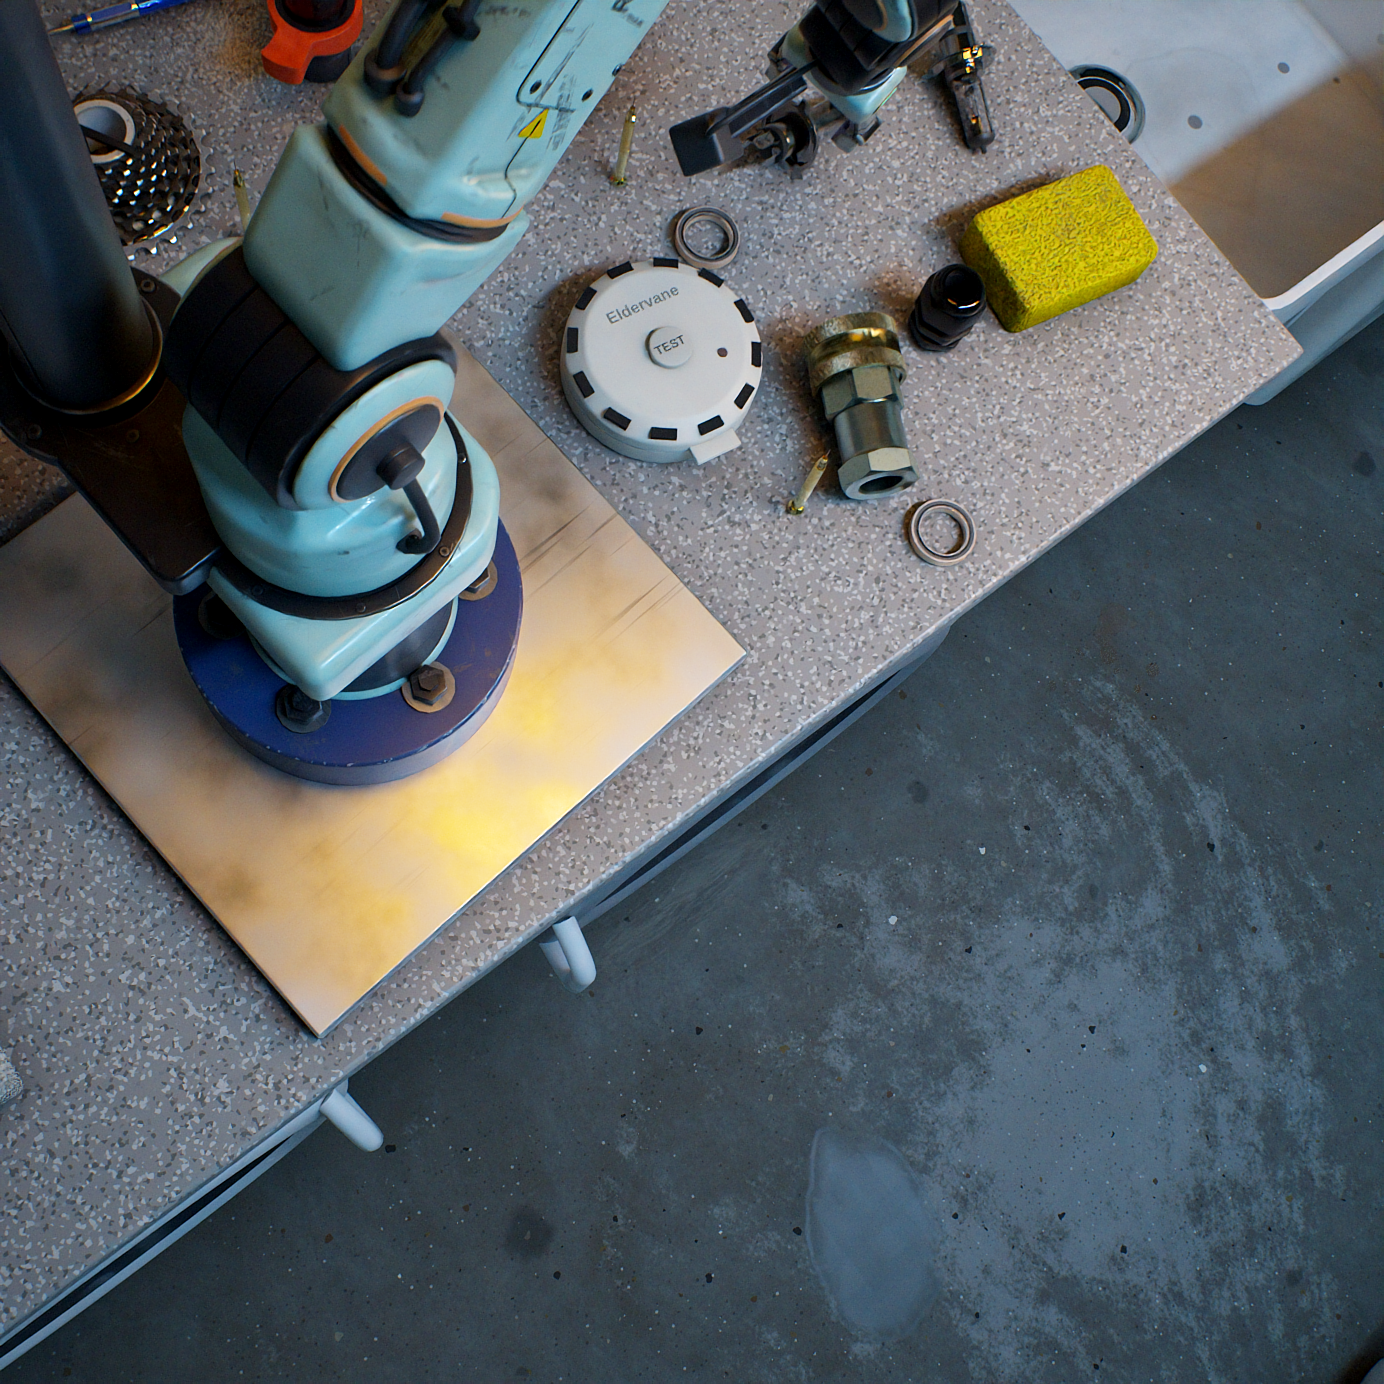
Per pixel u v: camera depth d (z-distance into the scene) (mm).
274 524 554
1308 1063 1782
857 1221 1660
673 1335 1603
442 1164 1612
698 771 830
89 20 879
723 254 905
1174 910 1805
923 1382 1628
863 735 1802
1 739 779
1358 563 1961
